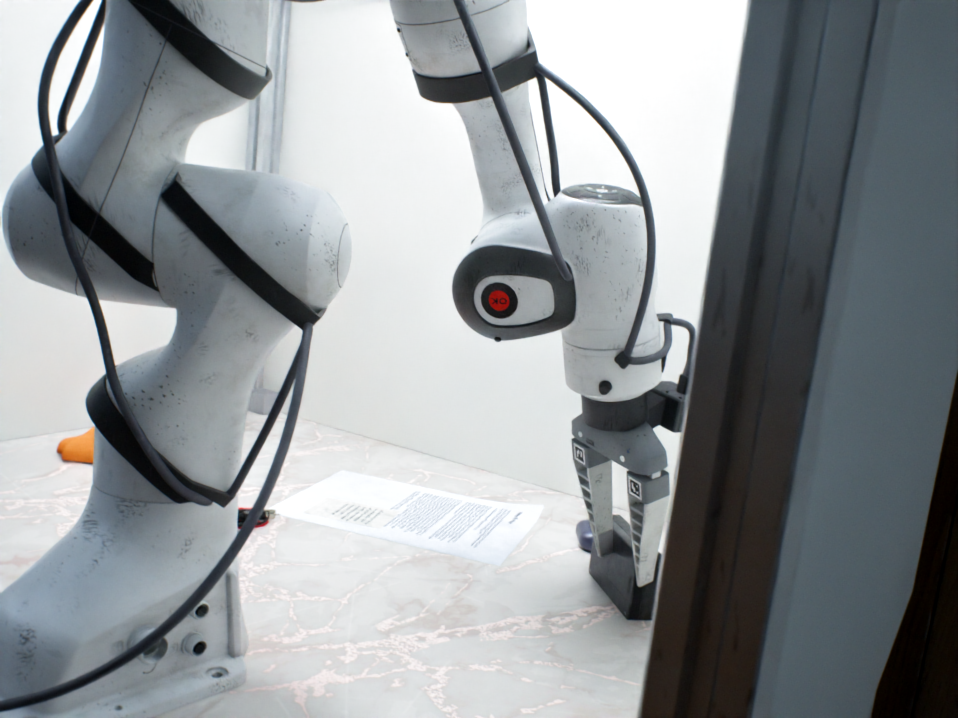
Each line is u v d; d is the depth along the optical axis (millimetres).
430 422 1383
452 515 1120
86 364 1301
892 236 342
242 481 680
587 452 869
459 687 716
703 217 1134
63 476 1101
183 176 635
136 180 621
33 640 604
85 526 667
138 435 634
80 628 607
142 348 1380
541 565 991
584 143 1210
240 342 646
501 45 695
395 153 1375
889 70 269
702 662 321
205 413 654
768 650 299
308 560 932
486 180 845
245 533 547
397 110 1367
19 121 1152
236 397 672
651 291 759
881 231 315
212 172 643
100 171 613
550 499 1234
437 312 1359
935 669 1304
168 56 593
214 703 654
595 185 767
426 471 1299
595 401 801
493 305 757
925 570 1290
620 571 898
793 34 284
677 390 853
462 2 598
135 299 656
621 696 731
